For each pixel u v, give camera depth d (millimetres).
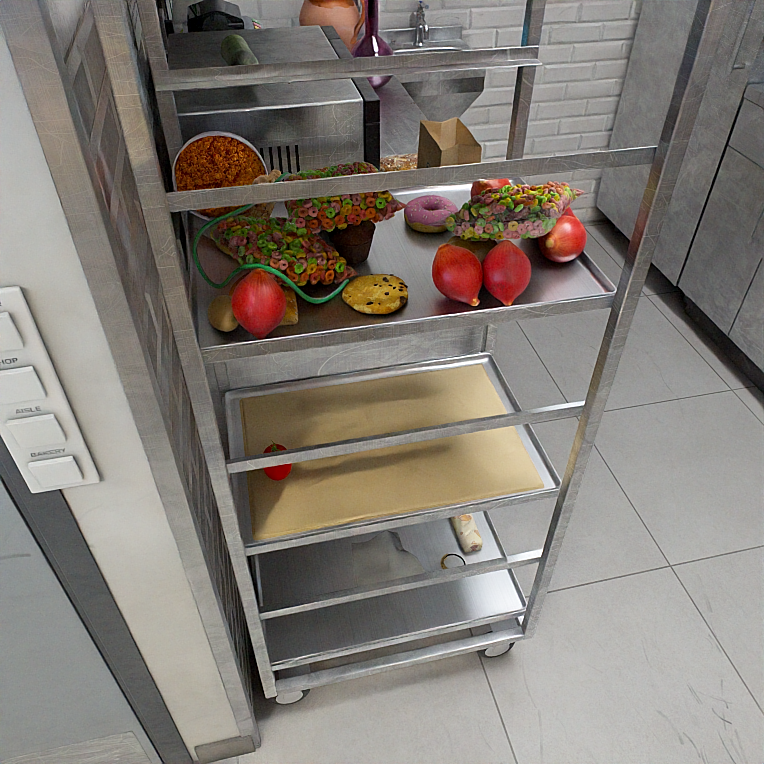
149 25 971
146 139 651
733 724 1557
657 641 1705
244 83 1031
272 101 1208
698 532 1952
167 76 1019
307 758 1497
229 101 1205
